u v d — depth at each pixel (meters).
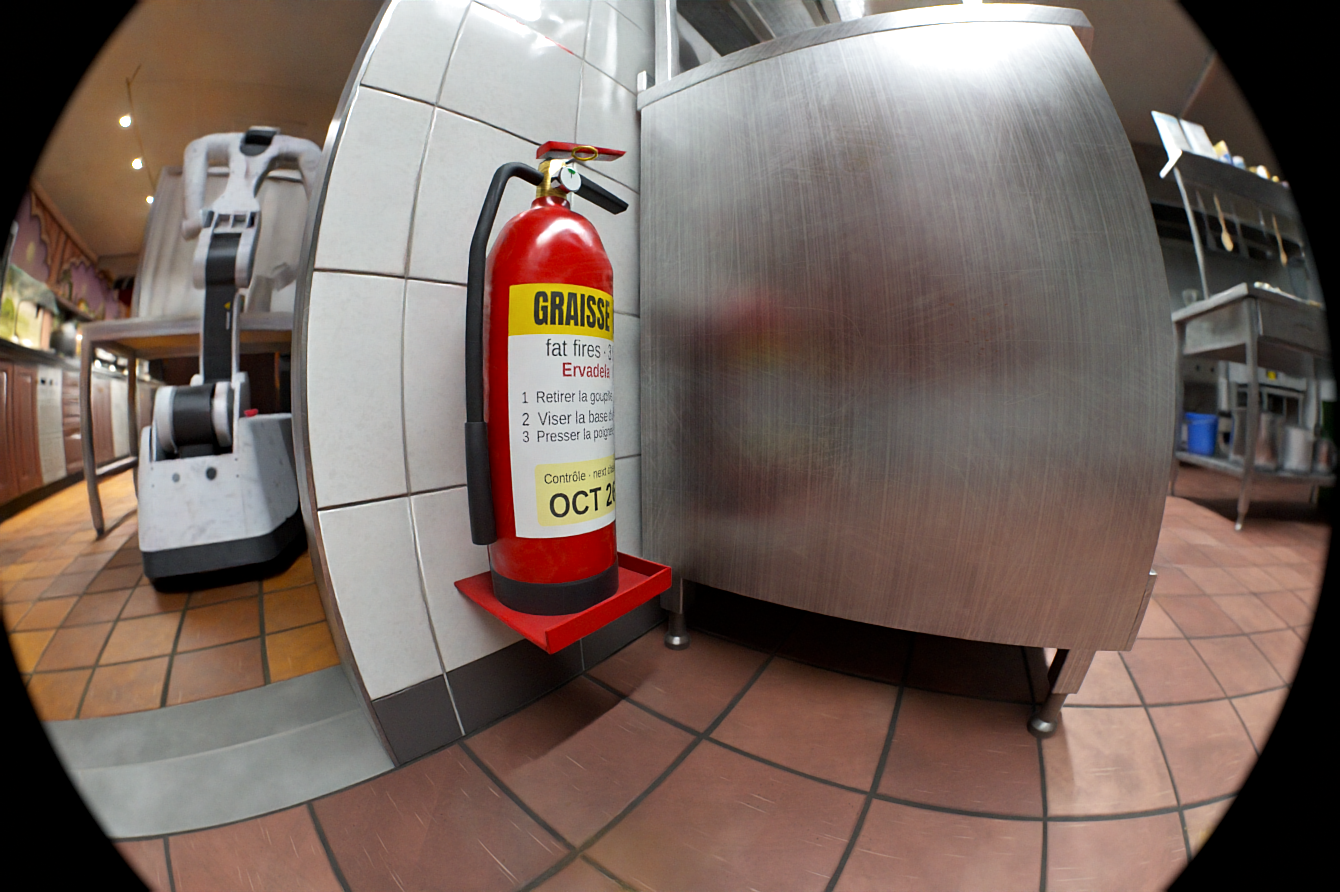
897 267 0.343
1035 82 0.190
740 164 0.431
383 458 0.312
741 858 0.224
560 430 0.309
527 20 0.342
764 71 0.386
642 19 0.516
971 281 0.299
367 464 0.299
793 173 0.393
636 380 0.584
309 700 0.342
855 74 0.319
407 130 0.277
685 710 0.443
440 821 0.236
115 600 0.278
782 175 0.402
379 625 0.302
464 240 0.354
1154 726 0.145
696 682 0.501
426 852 0.195
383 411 0.310
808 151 0.377
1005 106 0.226
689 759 0.358
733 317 0.464
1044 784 0.187
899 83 0.292
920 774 0.276
